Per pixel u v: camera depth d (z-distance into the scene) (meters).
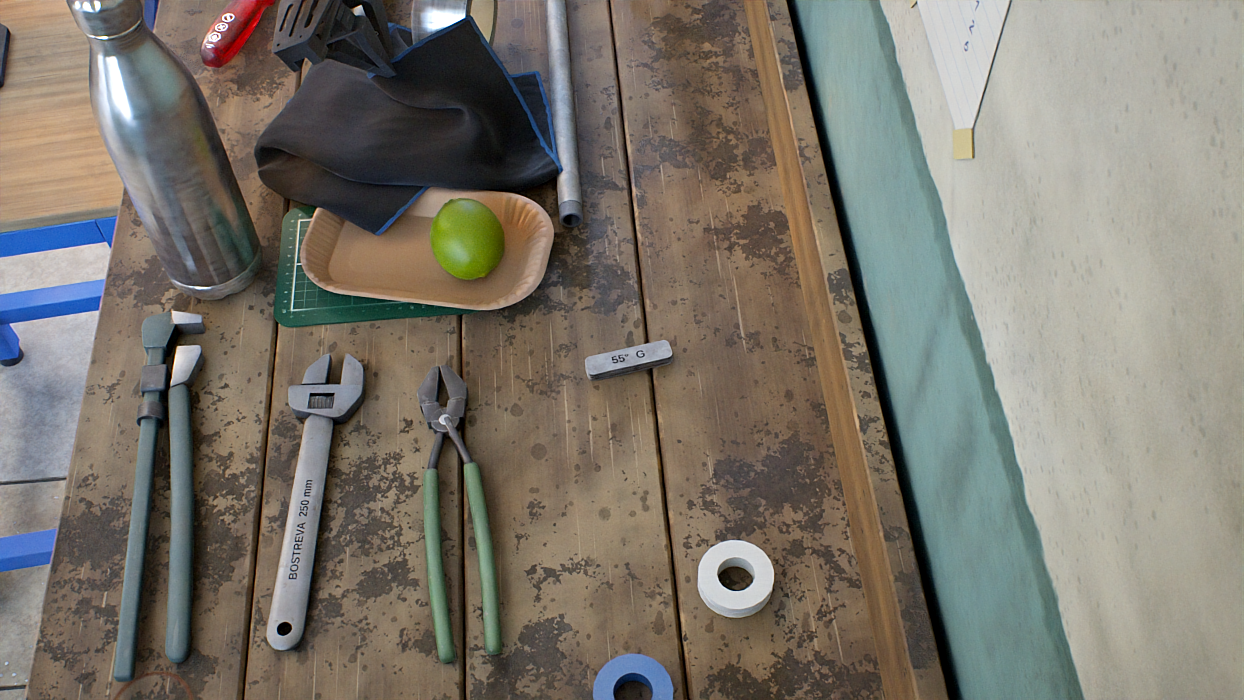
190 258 1.037
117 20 0.872
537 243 1.103
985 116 0.665
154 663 0.908
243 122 1.217
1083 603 0.582
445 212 1.068
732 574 0.938
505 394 1.033
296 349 1.063
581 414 1.020
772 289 1.088
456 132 1.145
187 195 0.984
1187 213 0.453
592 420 1.017
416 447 1.006
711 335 1.062
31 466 1.999
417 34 1.178
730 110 1.212
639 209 1.143
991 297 0.679
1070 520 0.590
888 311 0.912
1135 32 0.483
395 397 1.034
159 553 0.958
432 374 1.031
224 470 0.998
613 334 1.065
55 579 0.948
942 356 0.782
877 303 0.944
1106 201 0.522
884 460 0.886
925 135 0.780
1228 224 0.425
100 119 0.932
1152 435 0.496
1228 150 0.421
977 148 0.682
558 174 1.147
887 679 0.869
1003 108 0.636
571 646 0.909
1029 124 0.602
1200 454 0.458
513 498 0.978
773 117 1.165
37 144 1.317
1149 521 0.505
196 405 1.033
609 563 0.945
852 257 1.018
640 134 1.196
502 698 0.888
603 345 1.059
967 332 0.726
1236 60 0.412
